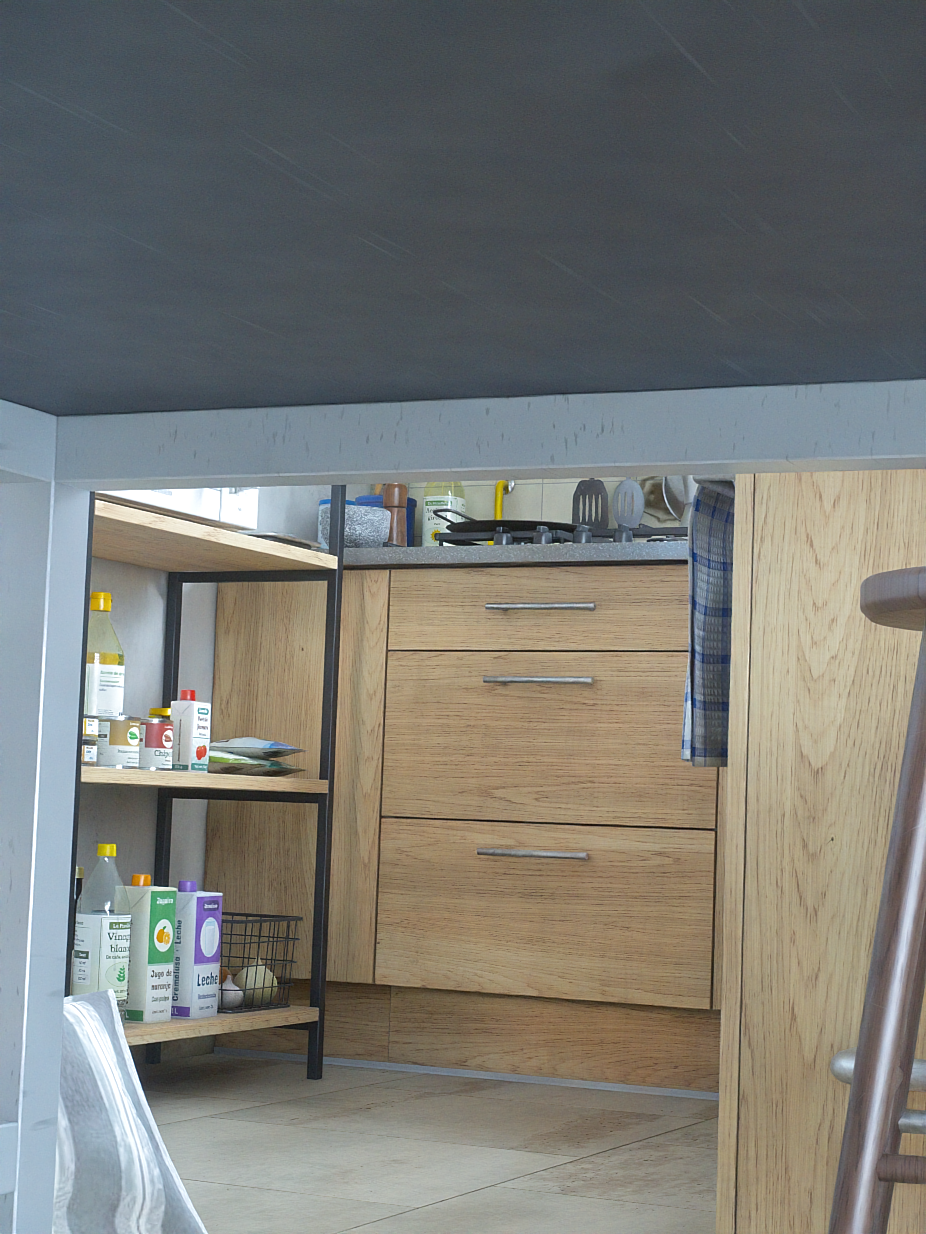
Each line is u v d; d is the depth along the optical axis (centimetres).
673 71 85.5
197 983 355.6
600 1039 385.3
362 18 81.0
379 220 108.8
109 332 137.3
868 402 143.3
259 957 381.9
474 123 92.9
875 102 88.3
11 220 111.3
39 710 166.1
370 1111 345.9
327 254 115.8
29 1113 164.6
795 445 144.9
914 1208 209.8
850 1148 163.0
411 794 397.9
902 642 215.2
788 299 122.1
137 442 164.8
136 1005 345.1
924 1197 209.5
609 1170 296.9
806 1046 215.7
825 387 144.5
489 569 395.3
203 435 162.6
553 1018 389.4
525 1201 270.9
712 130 92.6
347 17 80.9
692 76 86.0
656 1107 363.1
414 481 160.3
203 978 357.3
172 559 383.7
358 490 468.6
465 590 396.9
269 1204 262.5
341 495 391.4
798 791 218.3
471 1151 309.0
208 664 417.3
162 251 116.5
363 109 91.5
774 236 109.1
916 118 90.1
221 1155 297.6
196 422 162.9
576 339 134.4
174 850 407.0
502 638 393.0
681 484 432.4
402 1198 269.8
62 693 168.5
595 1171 295.6
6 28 83.4
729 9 78.8
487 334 133.9
